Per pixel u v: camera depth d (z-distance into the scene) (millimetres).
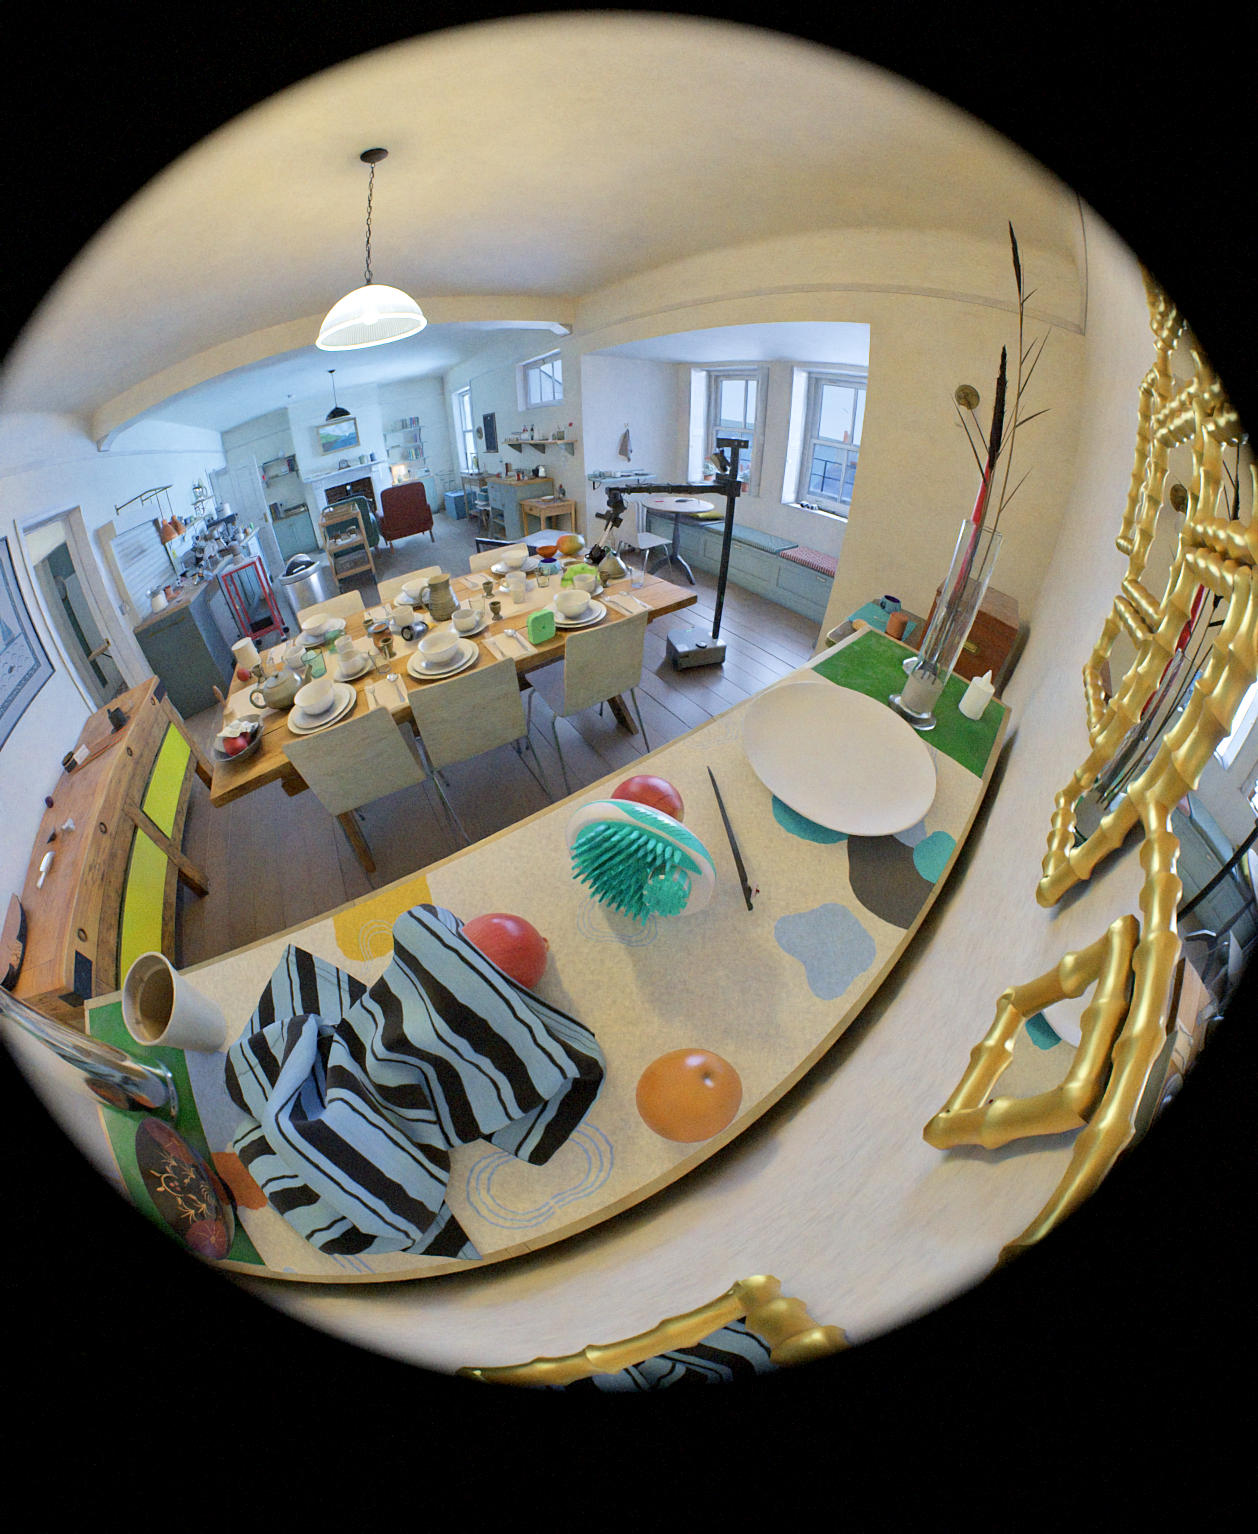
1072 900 103
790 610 3283
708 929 316
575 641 1308
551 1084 191
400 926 243
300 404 4437
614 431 3572
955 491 1290
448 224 1015
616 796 368
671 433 3927
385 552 5180
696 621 3105
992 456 307
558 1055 202
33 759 554
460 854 383
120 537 1502
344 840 1581
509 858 378
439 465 6856
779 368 2650
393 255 1188
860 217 709
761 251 1288
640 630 1468
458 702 1181
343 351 2745
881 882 329
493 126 346
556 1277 75
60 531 1235
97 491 1109
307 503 5464
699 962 293
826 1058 257
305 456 5003
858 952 278
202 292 607
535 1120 185
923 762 429
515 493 4033
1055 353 522
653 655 2723
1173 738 52
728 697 2349
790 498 3272
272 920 1217
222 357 1362
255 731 1007
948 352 953
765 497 3468
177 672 2092
